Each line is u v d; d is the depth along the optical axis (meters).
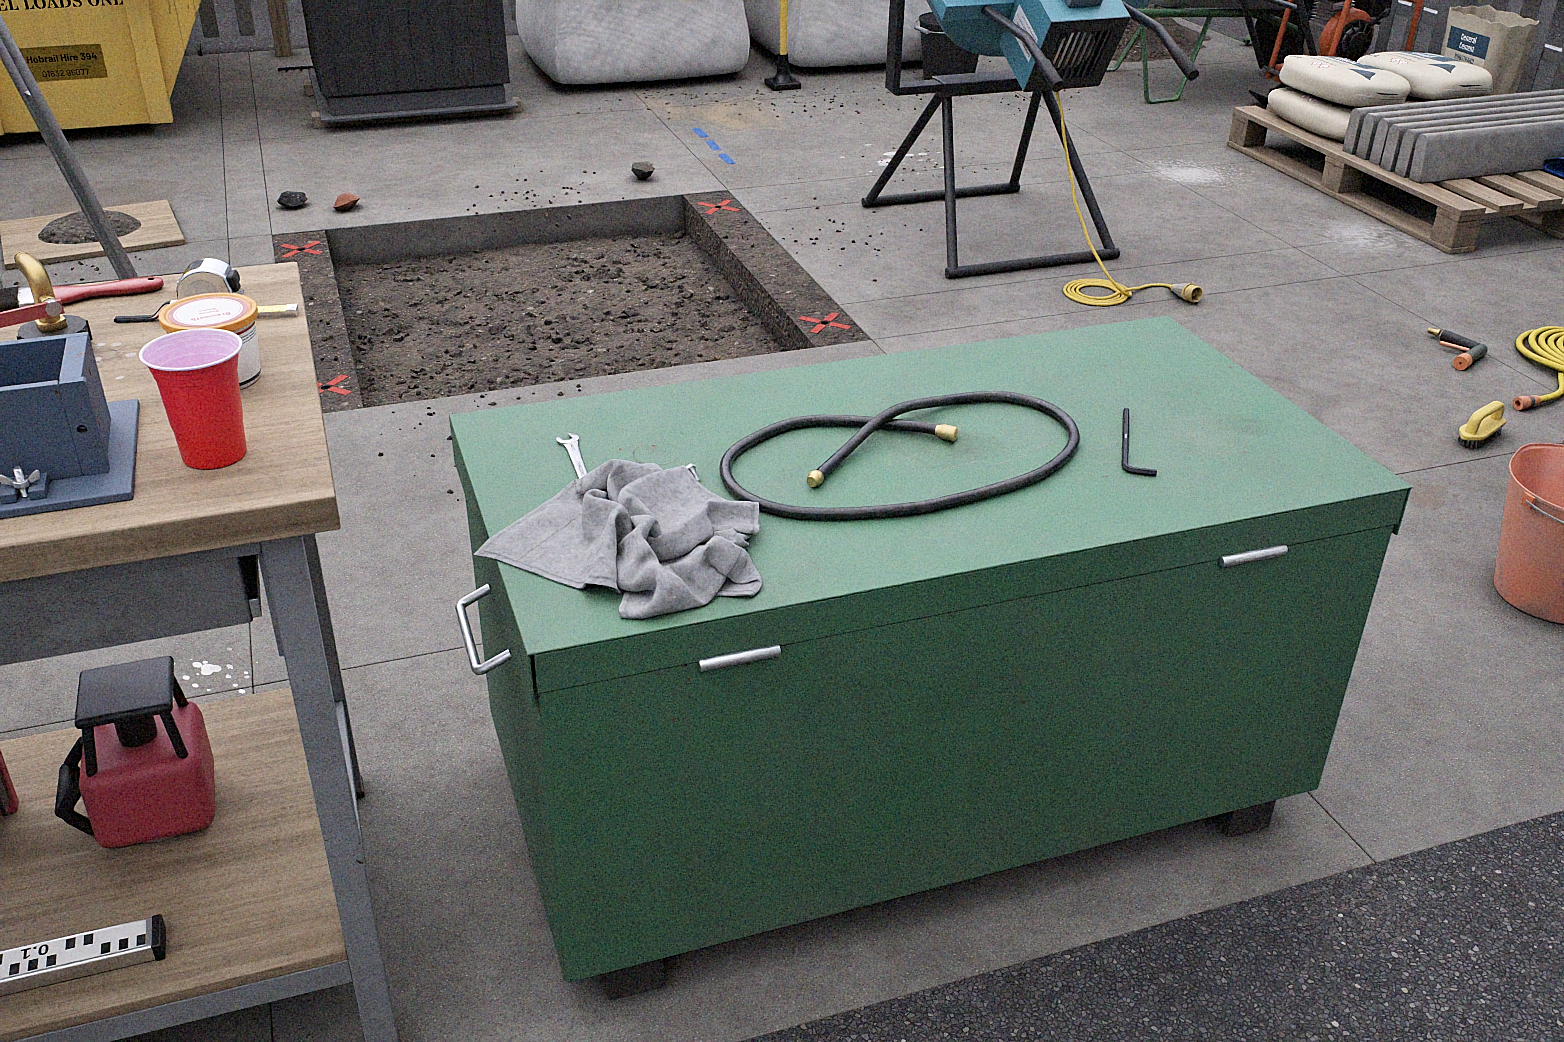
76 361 1.375
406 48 5.300
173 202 4.678
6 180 4.841
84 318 1.730
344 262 4.562
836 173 5.041
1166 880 2.160
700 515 1.739
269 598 1.481
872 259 4.337
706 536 1.736
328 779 1.599
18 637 1.464
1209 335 3.891
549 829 1.741
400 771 2.342
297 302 1.781
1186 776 2.091
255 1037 1.893
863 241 4.467
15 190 4.755
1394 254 4.441
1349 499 1.902
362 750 2.385
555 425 2.044
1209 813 2.156
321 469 1.424
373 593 2.778
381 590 2.787
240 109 5.611
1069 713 1.935
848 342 3.826
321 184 4.855
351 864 1.672
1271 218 4.707
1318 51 5.681
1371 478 1.948
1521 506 2.697
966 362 2.246
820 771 1.832
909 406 2.055
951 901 2.117
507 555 1.746
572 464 1.948
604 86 5.985
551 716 1.640
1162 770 2.066
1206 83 6.176
